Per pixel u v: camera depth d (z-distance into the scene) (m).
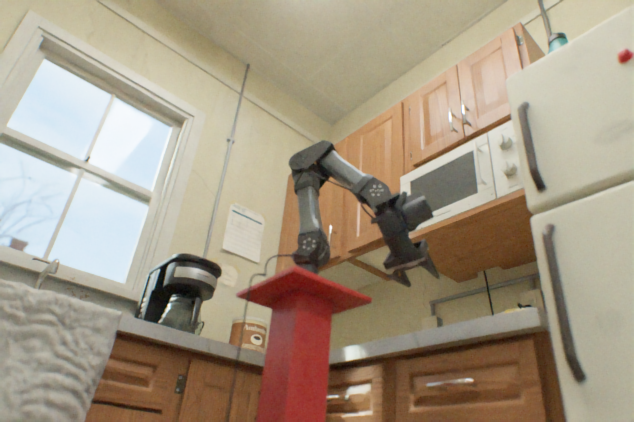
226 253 2.165
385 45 2.510
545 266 0.879
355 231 1.920
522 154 1.021
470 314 1.711
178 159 2.150
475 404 0.956
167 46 2.319
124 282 1.822
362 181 1.089
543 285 0.869
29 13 1.862
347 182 1.121
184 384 1.244
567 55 1.032
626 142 0.852
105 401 1.098
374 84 2.760
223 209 2.237
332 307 1.007
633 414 0.685
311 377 0.904
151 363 1.191
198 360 1.304
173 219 2.013
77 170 1.868
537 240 0.913
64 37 1.935
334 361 1.296
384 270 2.040
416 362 1.105
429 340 1.075
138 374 1.160
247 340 1.482
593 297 0.791
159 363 1.205
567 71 1.015
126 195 1.999
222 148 2.361
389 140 1.997
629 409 0.691
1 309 0.981
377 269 2.032
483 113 1.628
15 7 1.843
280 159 2.640
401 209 1.016
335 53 2.580
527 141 0.981
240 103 2.526
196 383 1.257
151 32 2.272
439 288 1.868
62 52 1.959
